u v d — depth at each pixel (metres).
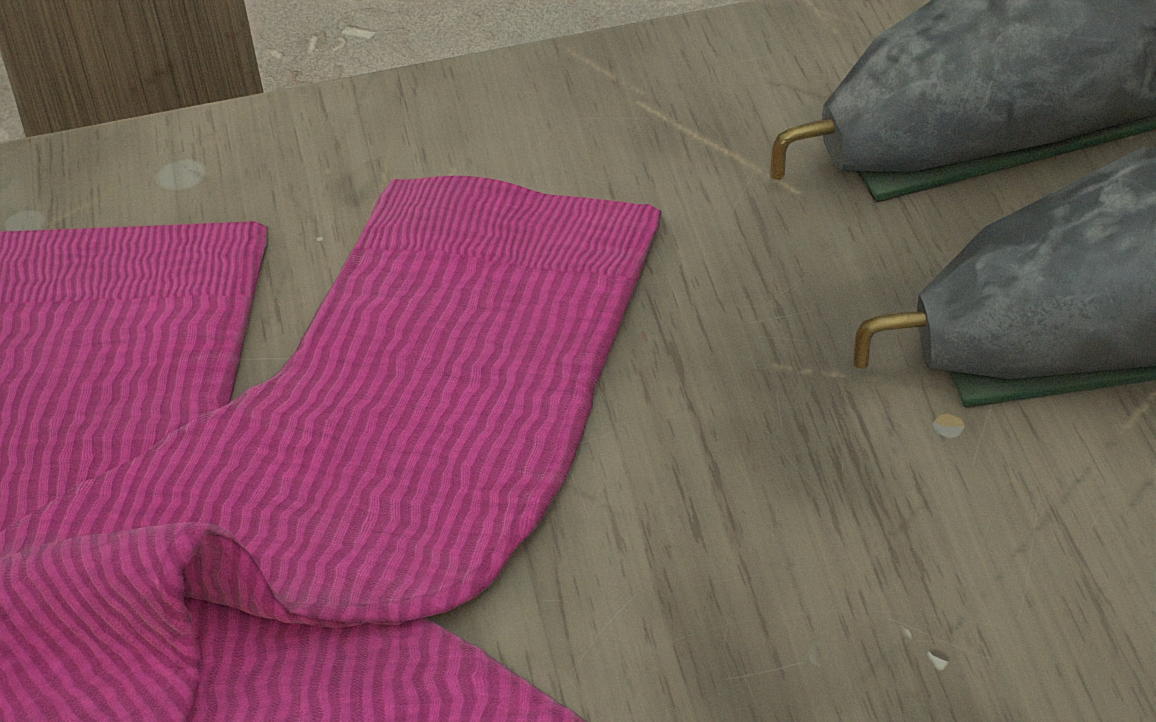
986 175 0.667
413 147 0.697
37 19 0.987
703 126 0.694
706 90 0.706
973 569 0.564
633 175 0.680
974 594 0.558
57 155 0.709
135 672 0.546
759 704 0.540
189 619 0.539
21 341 0.643
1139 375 0.602
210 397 0.621
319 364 0.627
